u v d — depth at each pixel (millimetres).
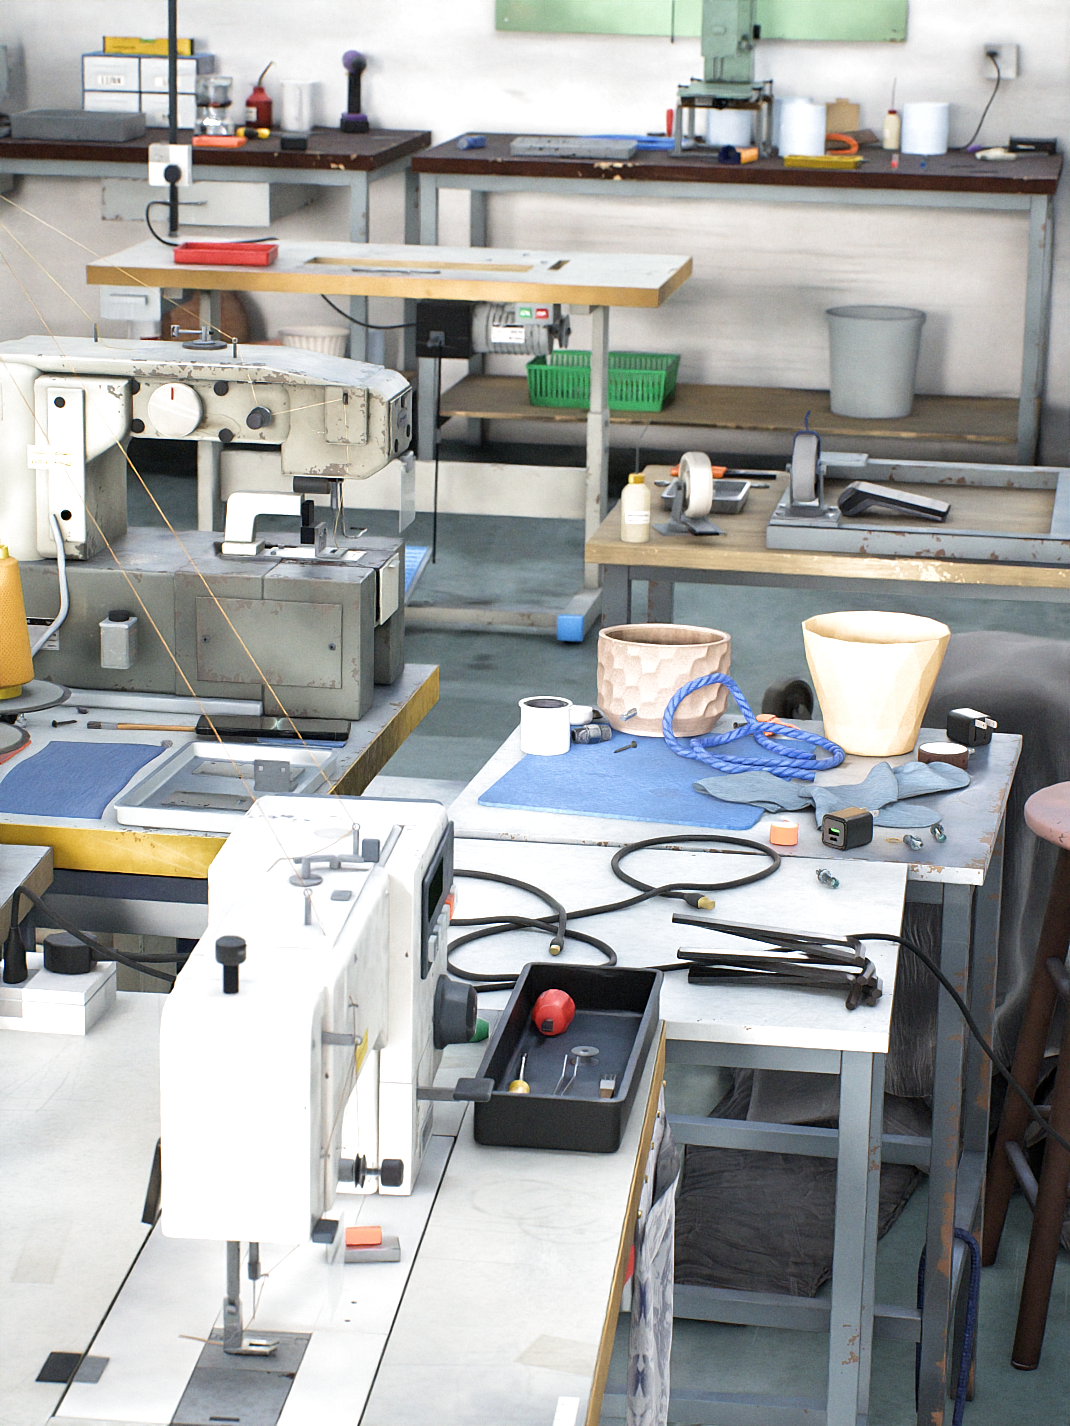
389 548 3732
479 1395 2072
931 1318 3302
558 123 9360
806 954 2828
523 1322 2174
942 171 8540
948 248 9263
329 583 3574
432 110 9410
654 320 9447
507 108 9374
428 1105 2449
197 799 3291
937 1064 3239
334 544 3747
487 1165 2426
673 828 3282
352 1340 2144
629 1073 2490
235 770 3394
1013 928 4449
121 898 3243
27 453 3619
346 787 3415
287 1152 2055
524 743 3522
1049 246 9137
